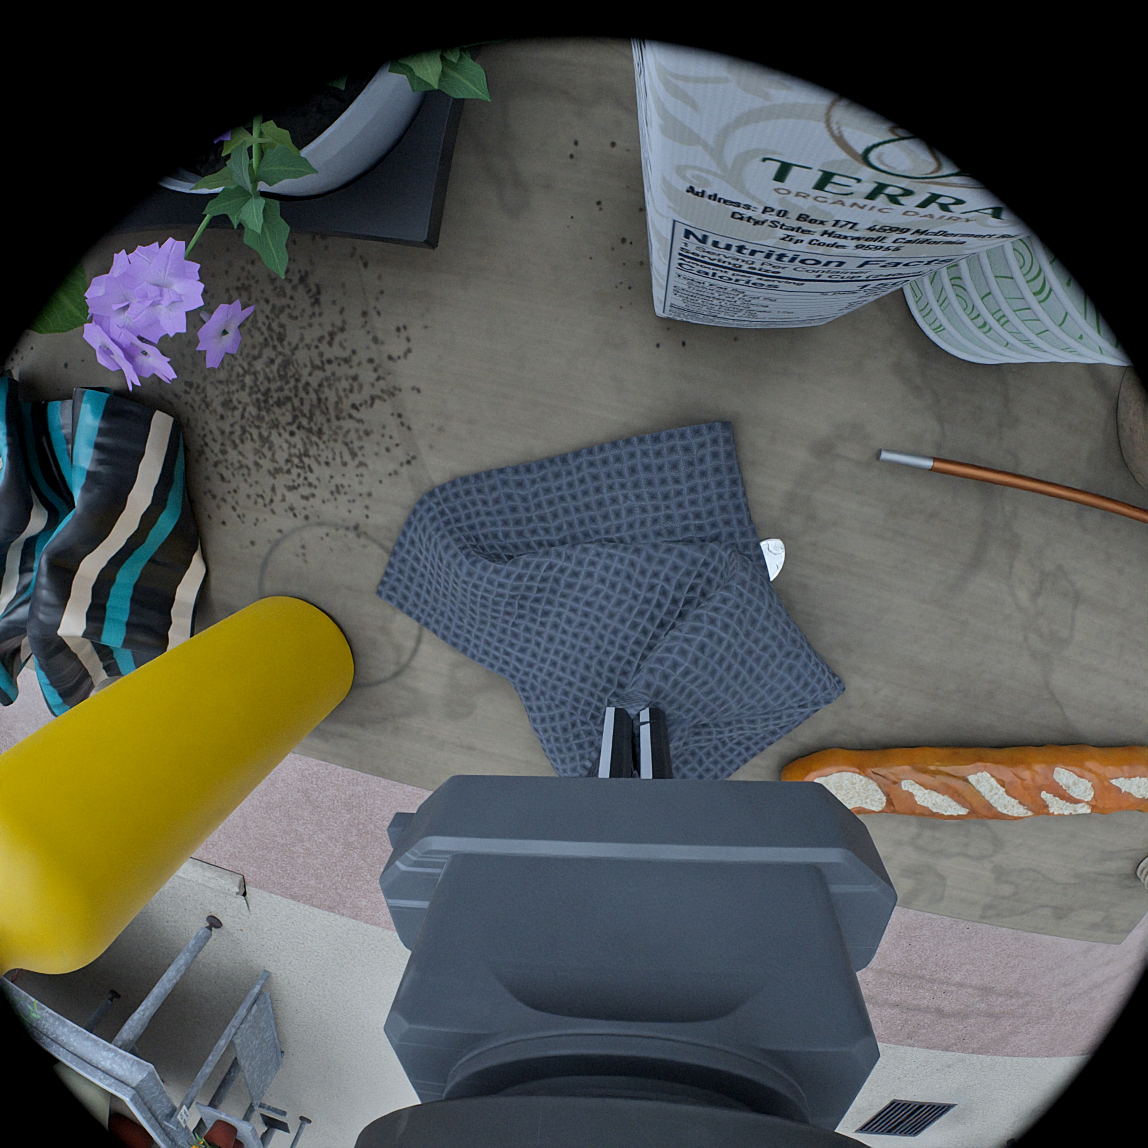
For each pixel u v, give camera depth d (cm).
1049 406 21.0
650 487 24.0
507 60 17.9
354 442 25.9
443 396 24.5
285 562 29.2
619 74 17.9
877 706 28.3
